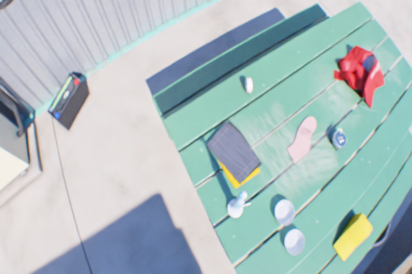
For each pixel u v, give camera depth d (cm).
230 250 79.5
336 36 112.1
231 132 92.9
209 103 100.2
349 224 102.4
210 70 141.0
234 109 98.7
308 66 105.3
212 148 91.2
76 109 180.9
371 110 95.9
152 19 201.6
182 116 98.6
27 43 140.1
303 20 154.4
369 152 88.9
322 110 96.9
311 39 111.3
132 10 182.2
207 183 88.5
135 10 183.6
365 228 94.7
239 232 81.6
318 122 95.0
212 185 88.1
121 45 204.9
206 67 141.9
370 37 112.3
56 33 152.0
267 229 81.4
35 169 162.2
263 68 105.5
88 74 198.5
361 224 95.8
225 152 90.2
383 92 99.2
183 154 92.8
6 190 156.0
